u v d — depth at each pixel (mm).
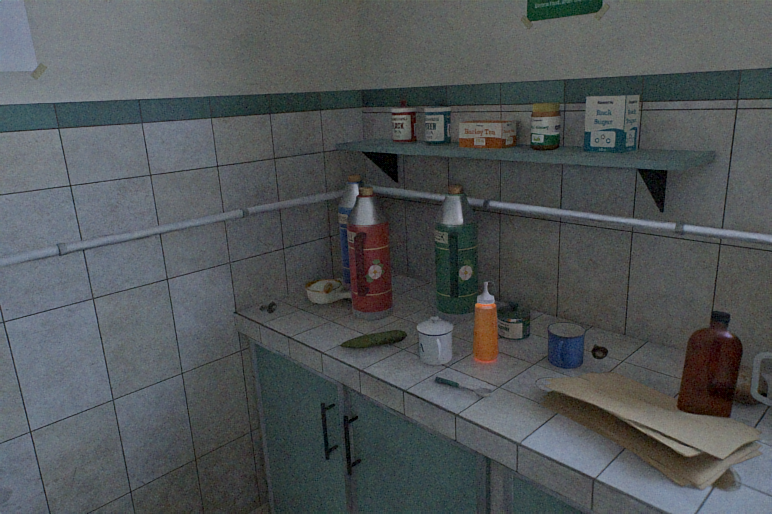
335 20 1920
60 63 1382
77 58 1405
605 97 1303
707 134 1283
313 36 1869
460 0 1673
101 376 1564
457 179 1819
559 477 1029
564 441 1087
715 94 1253
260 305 1860
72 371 1509
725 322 1087
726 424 1074
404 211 2023
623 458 1033
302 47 1847
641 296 1475
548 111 1417
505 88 1618
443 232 1591
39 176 1383
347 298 1886
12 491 1458
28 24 1324
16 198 1358
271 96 1784
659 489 953
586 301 1590
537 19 1514
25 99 1345
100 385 1566
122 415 1623
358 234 1602
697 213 1334
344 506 1627
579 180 1524
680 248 1379
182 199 1640
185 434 1772
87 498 1594
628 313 1510
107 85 1462
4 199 1341
